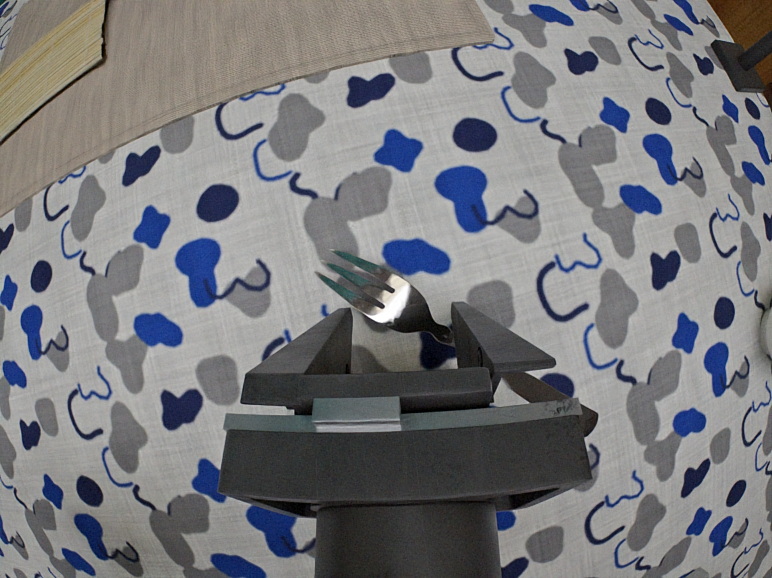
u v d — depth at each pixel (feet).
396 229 0.698
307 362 0.368
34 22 0.746
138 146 0.708
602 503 0.652
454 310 0.605
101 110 0.706
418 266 0.693
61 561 0.597
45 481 0.623
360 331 0.679
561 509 0.651
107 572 0.604
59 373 0.654
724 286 0.704
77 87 0.713
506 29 0.753
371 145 0.714
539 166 0.718
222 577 0.620
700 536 0.640
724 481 0.656
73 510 0.619
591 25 0.766
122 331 0.668
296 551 0.633
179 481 0.641
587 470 0.258
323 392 0.310
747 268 0.711
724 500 0.650
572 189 0.715
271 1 0.739
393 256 0.694
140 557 0.616
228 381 0.665
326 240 0.694
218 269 0.685
